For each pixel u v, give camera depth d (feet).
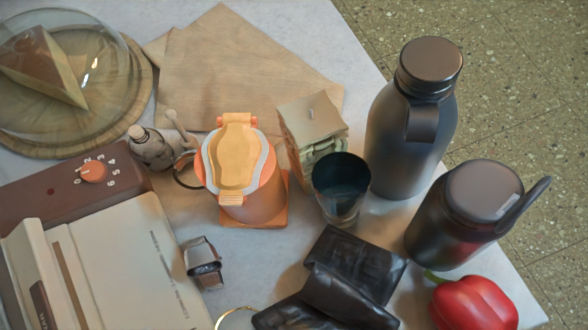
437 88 1.347
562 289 4.770
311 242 2.104
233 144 1.714
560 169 5.203
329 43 2.454
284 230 2.129
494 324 1.741
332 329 1.952
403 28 5.936
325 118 1.679
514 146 5.324
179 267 2.024
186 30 2.521
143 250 2.058
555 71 5.620
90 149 2.263
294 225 2.135
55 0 2.650
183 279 2.006
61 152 2.255
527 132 5.373
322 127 1.667
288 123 1.678
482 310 1.748
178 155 2.282
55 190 2.077
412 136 1.377
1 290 2.101
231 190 1.677
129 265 2.038
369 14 6.035
